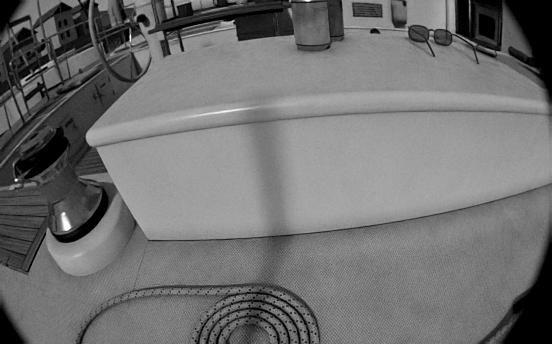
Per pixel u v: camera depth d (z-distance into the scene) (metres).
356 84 0.319
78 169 1.586
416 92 0.293
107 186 0.542
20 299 0.352
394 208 0.422
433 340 0.260
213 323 0.338
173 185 0.394
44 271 0.424
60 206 0.404
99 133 0.330
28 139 0.353
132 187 0.399
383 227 0.442
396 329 0.294
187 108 0.322
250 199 0.409
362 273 0.380
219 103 0.318
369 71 0.355
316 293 0.368
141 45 2.891
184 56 0.578
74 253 0.401
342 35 0.510
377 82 0.320
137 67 2.806
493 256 0.327
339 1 0.460
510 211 0.385
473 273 0.320
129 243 0.484
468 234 0.382
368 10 1.727
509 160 0.351
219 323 0.336
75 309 0.357
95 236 0.428
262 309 0.352
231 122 0.321
